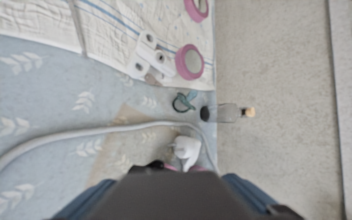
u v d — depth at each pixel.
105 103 0.150
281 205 0.057
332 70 0.245
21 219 0.105
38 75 0.115
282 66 0.308
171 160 0.210
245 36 0.384
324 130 0.250
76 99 0.132
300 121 0.278
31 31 0.112
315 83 0.263
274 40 0.324
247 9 0.383
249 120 0.364
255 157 0.347
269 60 0.331
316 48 0.264
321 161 0.252
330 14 0.243
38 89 0.115
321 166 0.251
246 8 0.385
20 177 0.106
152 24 0.195
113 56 0.155
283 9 0.312
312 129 0.263
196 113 0.257
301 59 0.282
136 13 0.179
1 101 0.101
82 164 0.133
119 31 0.163
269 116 0.325
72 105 0.130
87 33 0.139
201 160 0.260
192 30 0.258
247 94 0.372
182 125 0.224
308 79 0.271
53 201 0.118
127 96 0.167
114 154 0.153
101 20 0.150
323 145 0.250
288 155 0.292
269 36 0.333
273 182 0.312
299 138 0.279
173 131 0.215
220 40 0.456
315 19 0.267
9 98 0.104
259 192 0.069
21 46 0.109
